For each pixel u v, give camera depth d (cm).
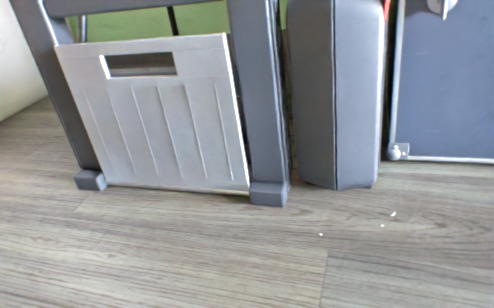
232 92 49.6
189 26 119.1
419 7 48.6
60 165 77.6
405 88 54.5
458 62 50.6
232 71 49.7
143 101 55.0
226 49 46.9
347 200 55.0
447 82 52.4
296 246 48.5
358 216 51.7
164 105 54.2
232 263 47.6
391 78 64.8
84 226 58.6
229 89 49.5
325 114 48.1
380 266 43.9
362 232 49.0
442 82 52.6
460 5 47.2
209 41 46.8
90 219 60.0
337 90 45.8
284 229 51.6
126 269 49.3
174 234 54.0
